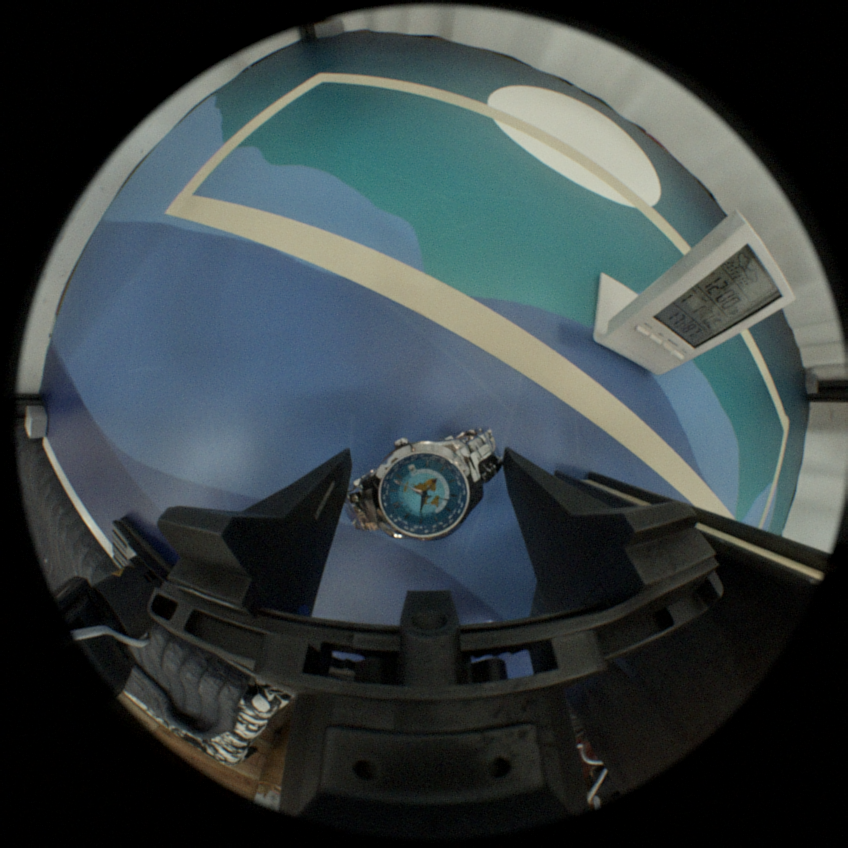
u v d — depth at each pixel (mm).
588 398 182
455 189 167
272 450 166
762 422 214
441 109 161
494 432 178
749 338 205
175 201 141
